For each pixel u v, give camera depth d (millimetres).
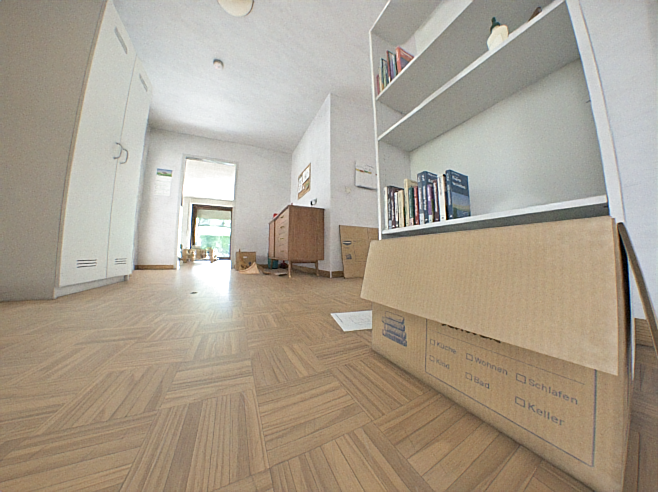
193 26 1526
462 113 817
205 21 1495
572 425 176
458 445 223
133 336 529
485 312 241
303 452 222
